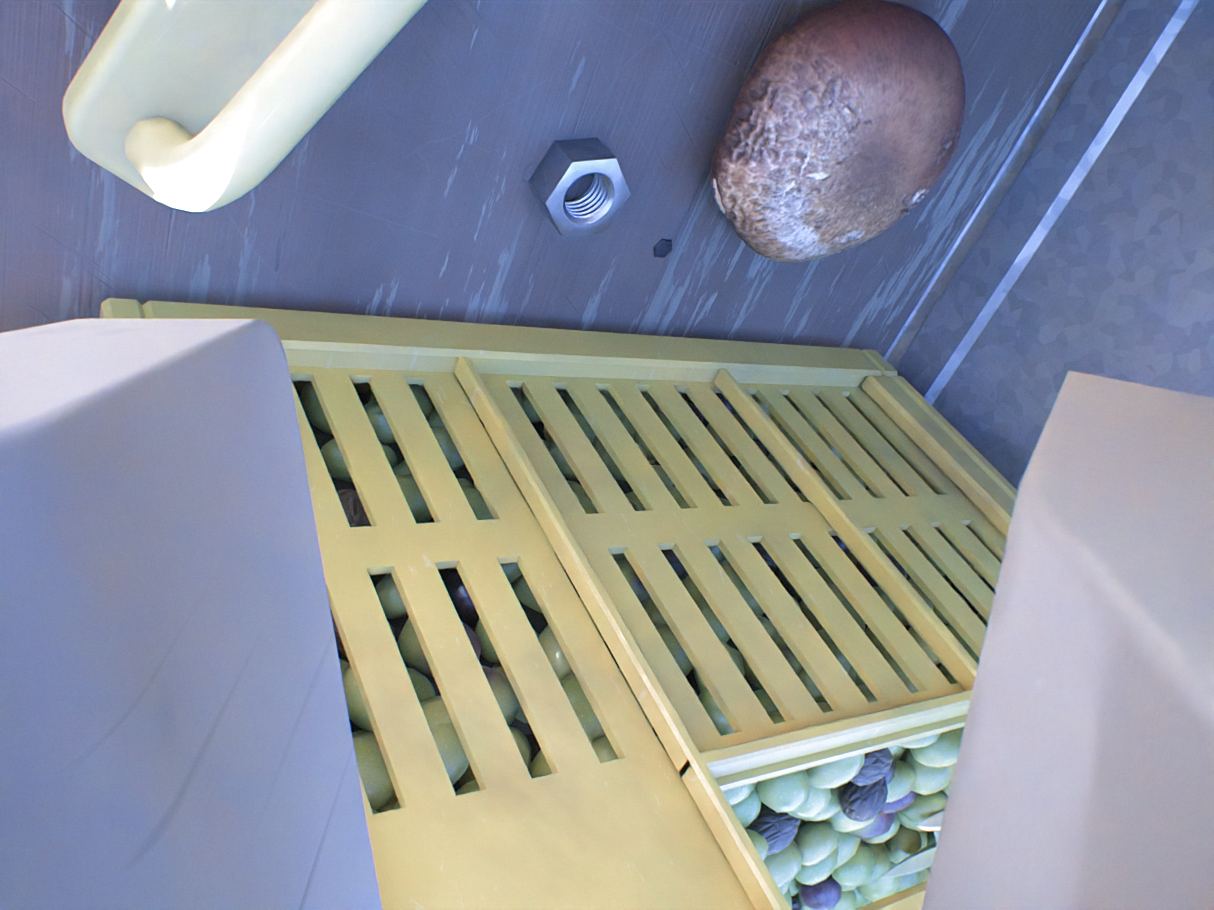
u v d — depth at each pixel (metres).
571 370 0.400
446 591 0.286
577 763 0.256
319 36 0.224
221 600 0.054
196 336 0.054
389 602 0.291
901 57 0.360
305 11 0.259
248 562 0.058
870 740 0.304
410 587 0.282
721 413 0.426
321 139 0.326
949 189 0.479
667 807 0.256
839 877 0.398
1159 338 0.433
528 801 0.242
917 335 0.535
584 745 0.262
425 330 0.371
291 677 0.066
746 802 0.322
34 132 0.285
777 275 0.466
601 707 0.274
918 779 0.371
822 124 0.361
